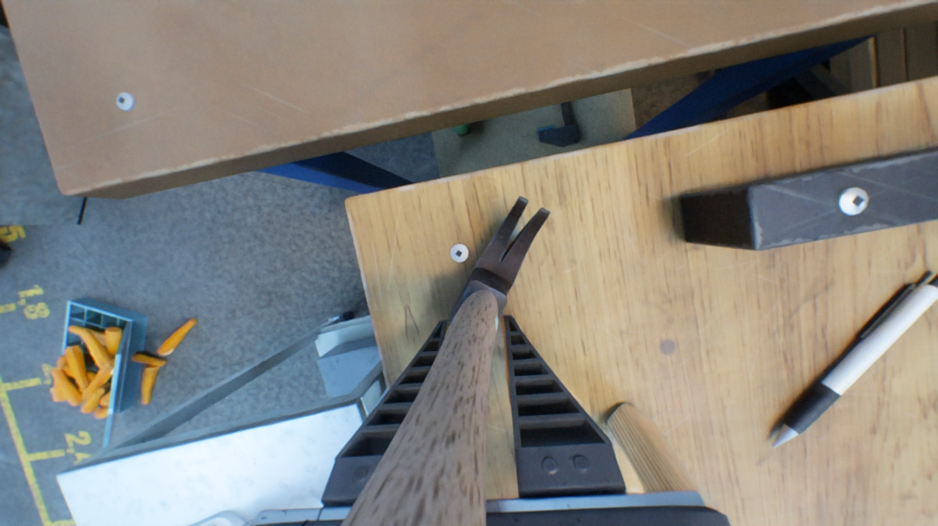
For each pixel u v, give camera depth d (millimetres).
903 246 200
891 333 196
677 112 569
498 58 203
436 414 56
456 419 55
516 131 851
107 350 1159
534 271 216
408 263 221
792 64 349
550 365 222
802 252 204
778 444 211
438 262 220
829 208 144
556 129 815
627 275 212
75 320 1224
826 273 204
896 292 203
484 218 214
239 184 1153
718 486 224
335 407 389
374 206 218
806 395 213
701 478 224
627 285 213
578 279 215
